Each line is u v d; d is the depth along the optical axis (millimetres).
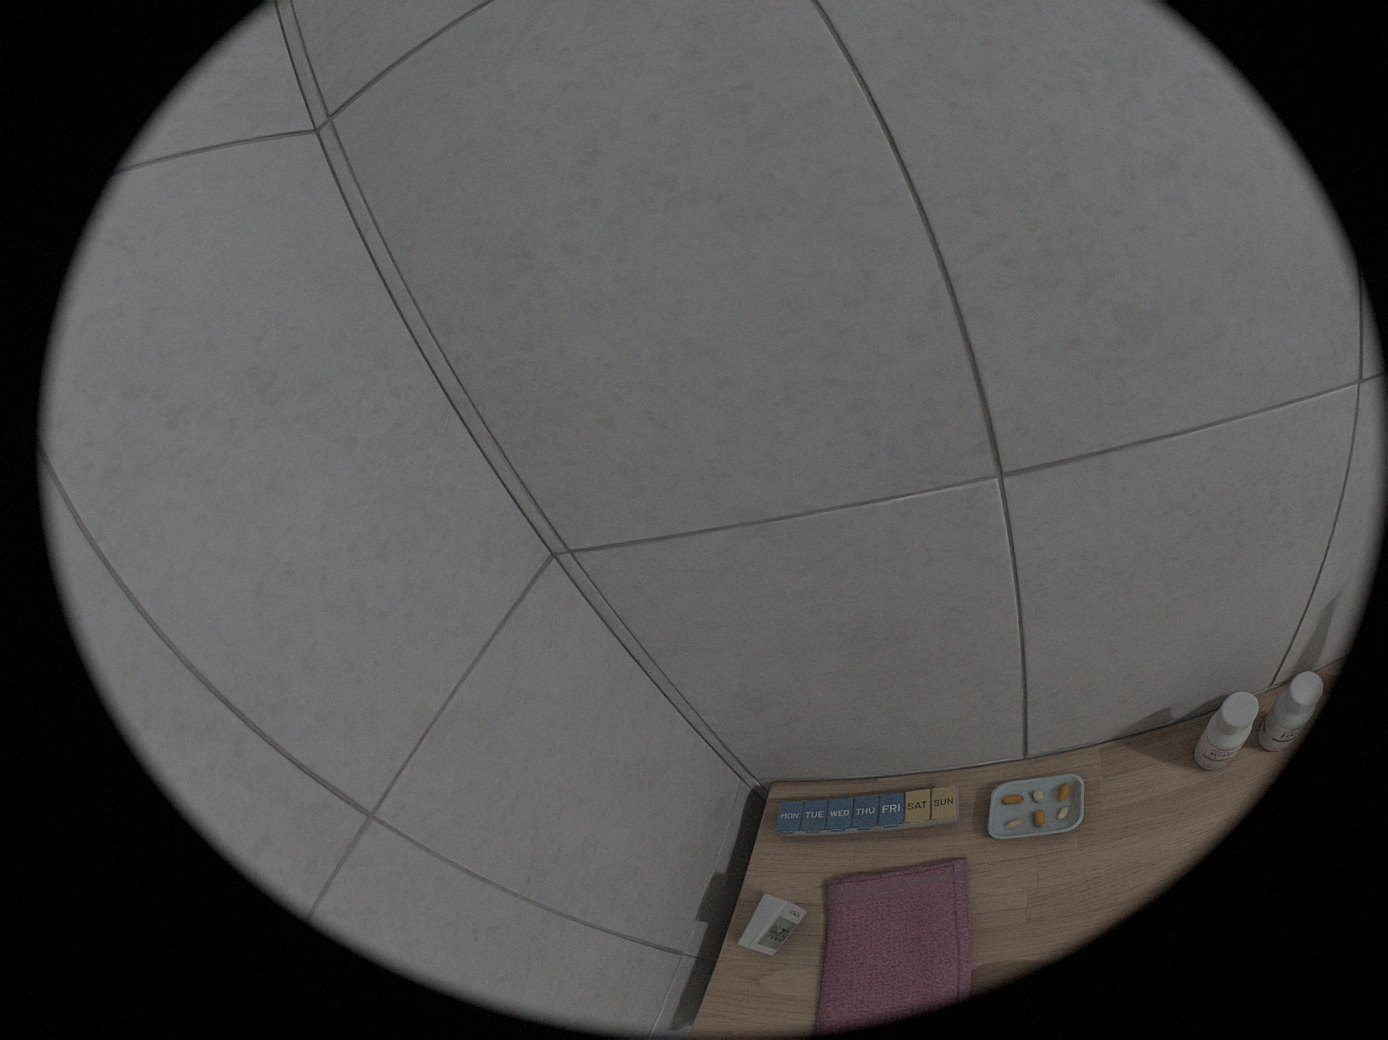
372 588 290
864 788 532
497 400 378
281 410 262
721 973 346
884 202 261
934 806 454
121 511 161
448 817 268
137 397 178
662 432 362
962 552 361
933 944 308
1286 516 280
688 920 412
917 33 206
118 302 166
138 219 172
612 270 312
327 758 219
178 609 177
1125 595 350
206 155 209
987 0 184
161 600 170
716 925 445
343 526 285
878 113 238
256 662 207
